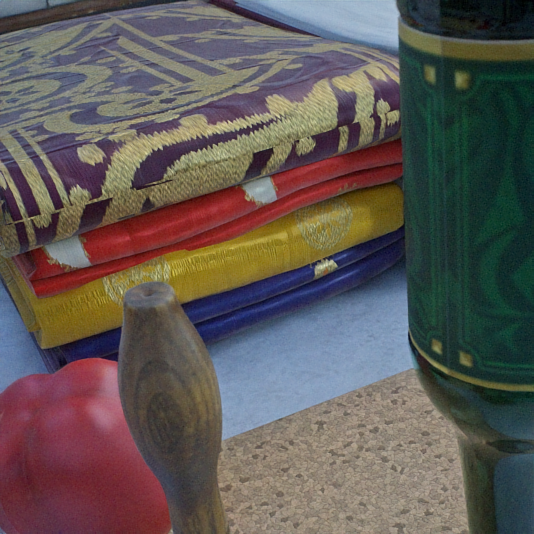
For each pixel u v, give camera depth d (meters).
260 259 0.462
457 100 0.195
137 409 0.218
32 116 0.440
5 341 0.505
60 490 0.306
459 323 0.227
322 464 0.386
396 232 0.510
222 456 0.397
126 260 0.427
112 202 0.386
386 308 0.496
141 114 0.421
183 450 0.224
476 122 0.195
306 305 0.494
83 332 0.426
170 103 0.430
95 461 0.308
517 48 0.183
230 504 0.371
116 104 0.438
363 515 0.358
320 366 0.455
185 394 0.216
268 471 0.386
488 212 0.205
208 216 0.437
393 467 0.380
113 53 0.541
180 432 0.220
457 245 0.215
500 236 0.208
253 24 0.593
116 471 0.312
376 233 0.496
